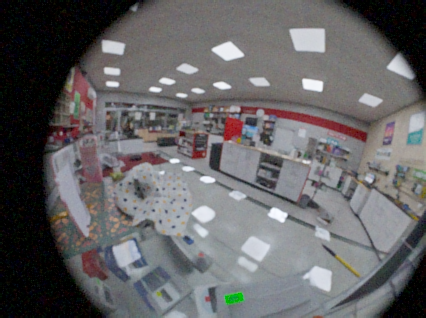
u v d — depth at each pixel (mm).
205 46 1622
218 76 3286
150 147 4777
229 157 2976
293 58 1648
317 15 459
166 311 158
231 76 3213
